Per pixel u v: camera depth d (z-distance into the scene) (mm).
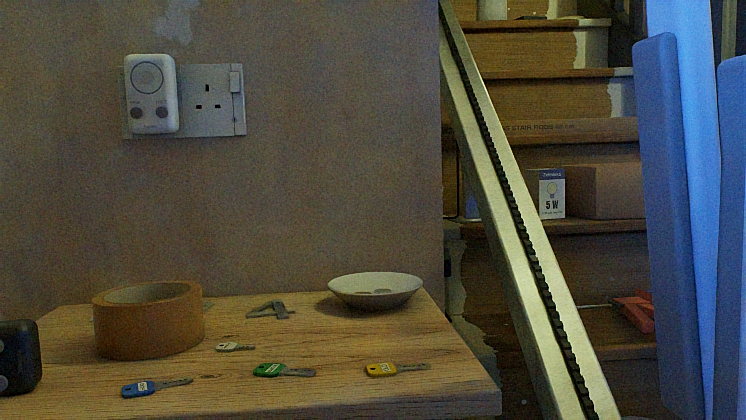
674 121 409
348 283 663
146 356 483
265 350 496
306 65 685
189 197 689
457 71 1372
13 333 411
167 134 671
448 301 1251
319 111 692
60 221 679
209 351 499
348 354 479
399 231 716
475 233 1220
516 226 1012
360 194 707
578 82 1716
